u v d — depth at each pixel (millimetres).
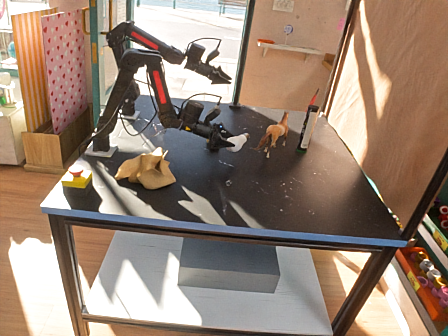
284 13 2469
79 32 2439
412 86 1048
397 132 1116
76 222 967
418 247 1409
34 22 2120
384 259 1024
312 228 968
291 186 1162
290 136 1551
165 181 1060
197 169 1198
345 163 1366
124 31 1329
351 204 1101
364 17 1453
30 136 2250
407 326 1487
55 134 2276
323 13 2460
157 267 1447
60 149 2301
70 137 2514
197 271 1321
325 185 1192
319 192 1147
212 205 1018
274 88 2782
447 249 1106
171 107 1175
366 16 1432
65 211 934
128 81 1098
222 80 1420
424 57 993
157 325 1226
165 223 944
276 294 1381
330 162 1359
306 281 1460
